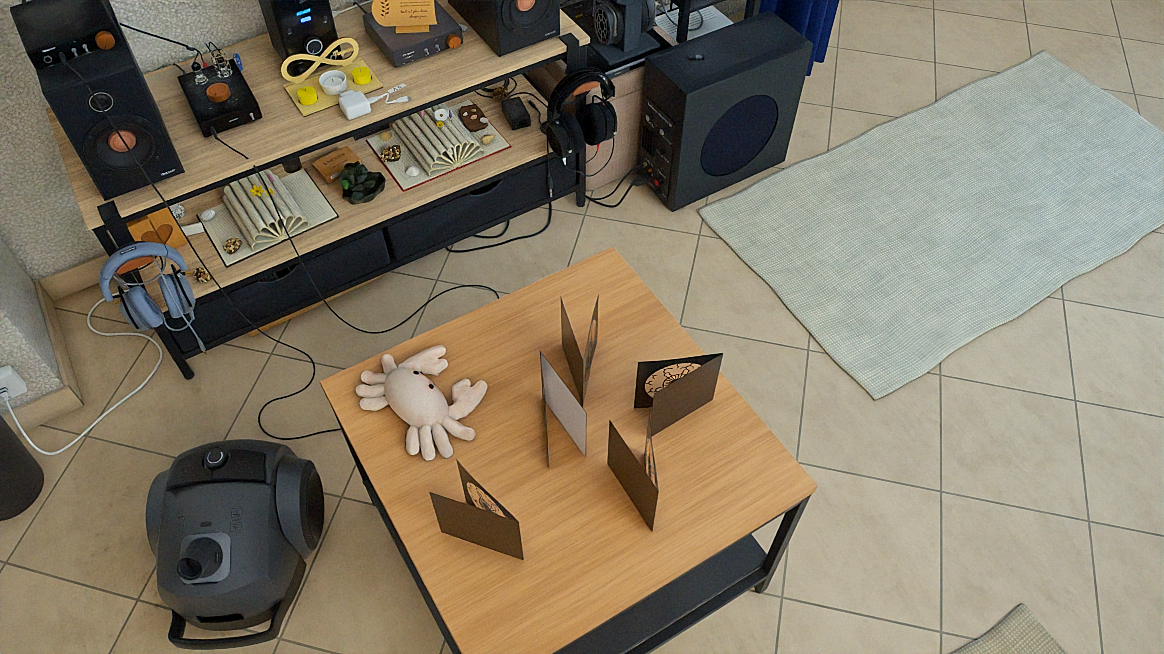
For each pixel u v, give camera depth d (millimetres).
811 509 1826
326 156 2082
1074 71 2719
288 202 1956
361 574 1740
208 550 1500
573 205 2363
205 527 1550
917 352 2061
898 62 2752
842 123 2571
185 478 1605
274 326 2114
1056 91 2663
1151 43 2830
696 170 2253
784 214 2338
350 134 1788
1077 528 1797
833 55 2772
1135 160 2476
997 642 1648
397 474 1373
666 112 2138
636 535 1312
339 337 2096
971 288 2184
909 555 1764
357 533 1793
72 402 1952
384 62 1890
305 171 2082
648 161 2320
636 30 2121
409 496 1350
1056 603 1701
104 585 1722
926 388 2008
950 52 2786
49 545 1772
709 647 1654
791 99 2258
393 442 1408
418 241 2120
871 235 2293
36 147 1882
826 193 2387
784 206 2356
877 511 1823
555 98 1960
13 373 1795
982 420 1956
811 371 2037
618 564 1284
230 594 1527
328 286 2063
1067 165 2460
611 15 2064
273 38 1861
